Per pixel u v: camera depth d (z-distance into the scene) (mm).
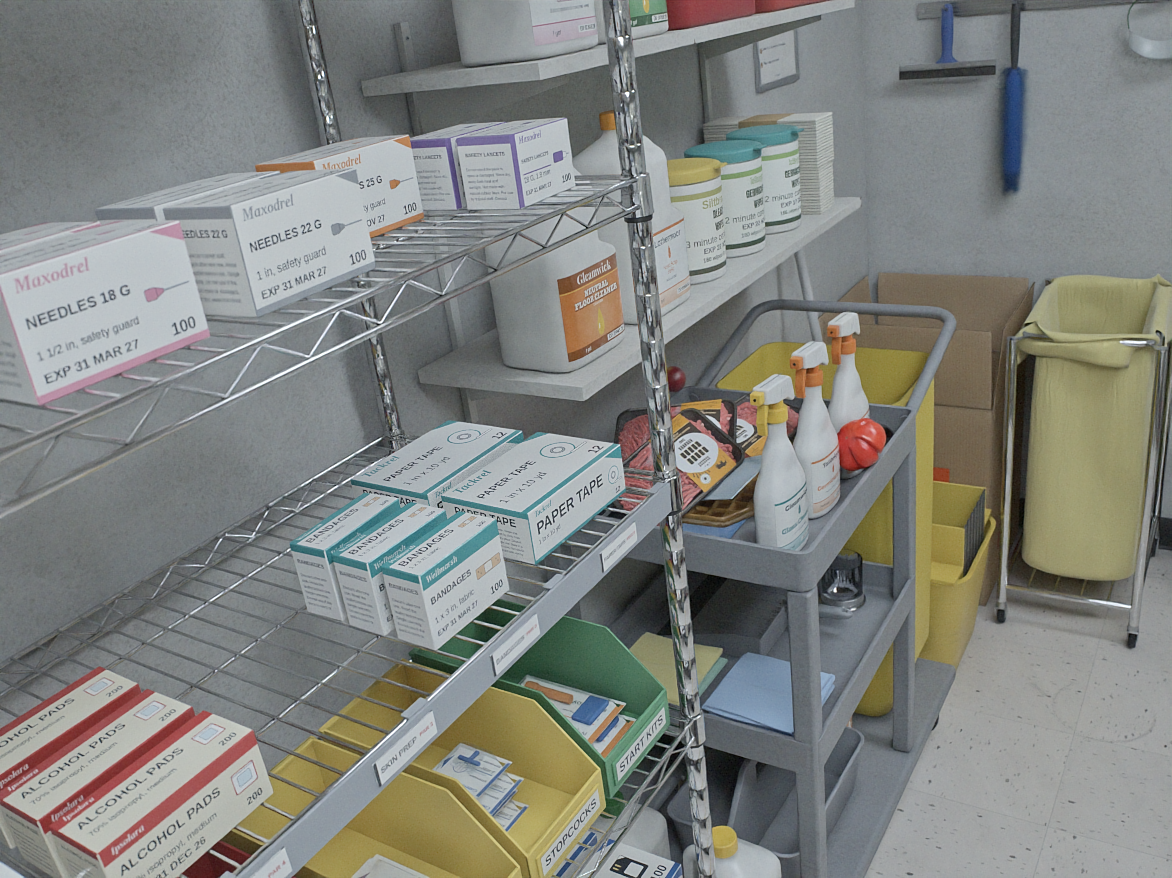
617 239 1415
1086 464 2434
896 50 2753
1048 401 2411
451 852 1053
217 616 1183
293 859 704
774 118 1948
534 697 1147
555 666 1319
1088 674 2446
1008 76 2576
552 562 1673
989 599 2786
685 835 1842
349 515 971
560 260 1256
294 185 699
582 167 1403
